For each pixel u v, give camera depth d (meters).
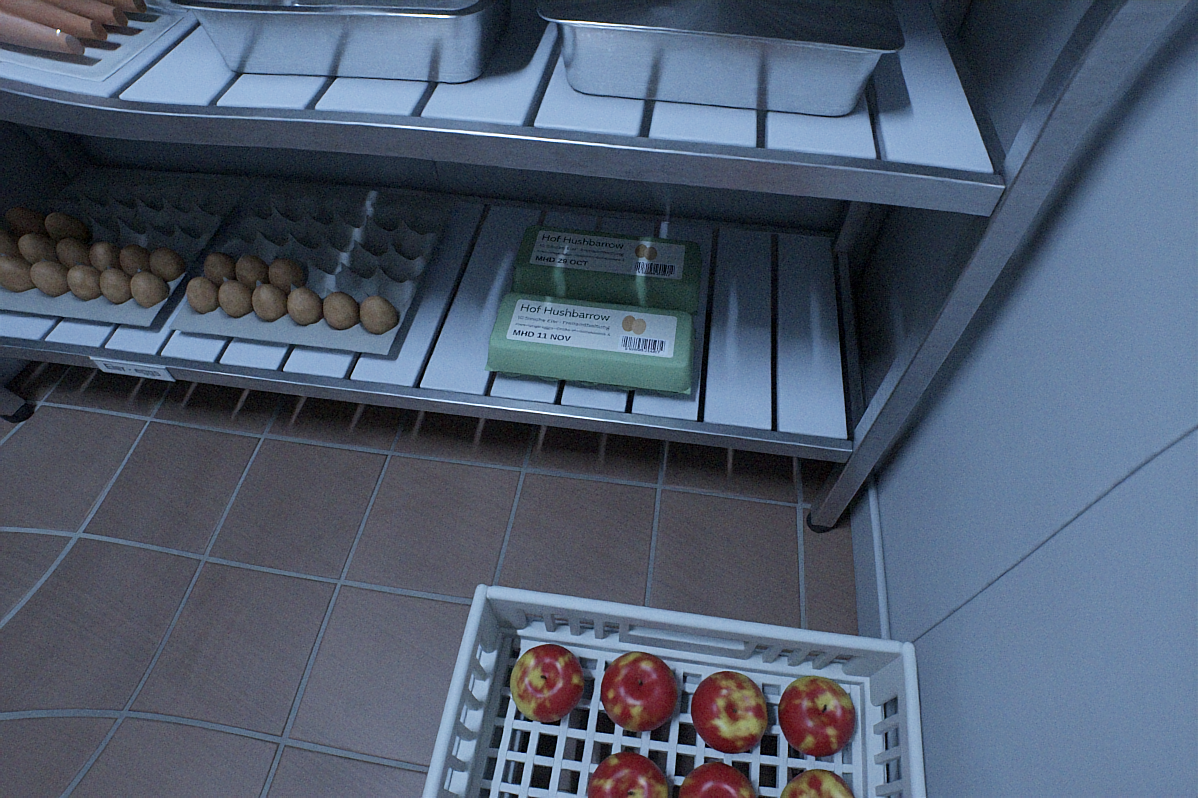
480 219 1.020
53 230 0.923
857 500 0.935
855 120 0.515
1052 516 0.487
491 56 0.556
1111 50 0.383
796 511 0.971
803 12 0.483
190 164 1.094
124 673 0.816
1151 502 0.385
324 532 0.939
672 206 1.035
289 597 0.882
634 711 0.601
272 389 0.844
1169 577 0.367
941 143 0.500
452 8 0.611
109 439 1.022
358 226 0.992
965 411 0.662
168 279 0.898
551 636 0.681
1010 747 0.494
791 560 0.925
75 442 1.018
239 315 0.861
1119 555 0.406
